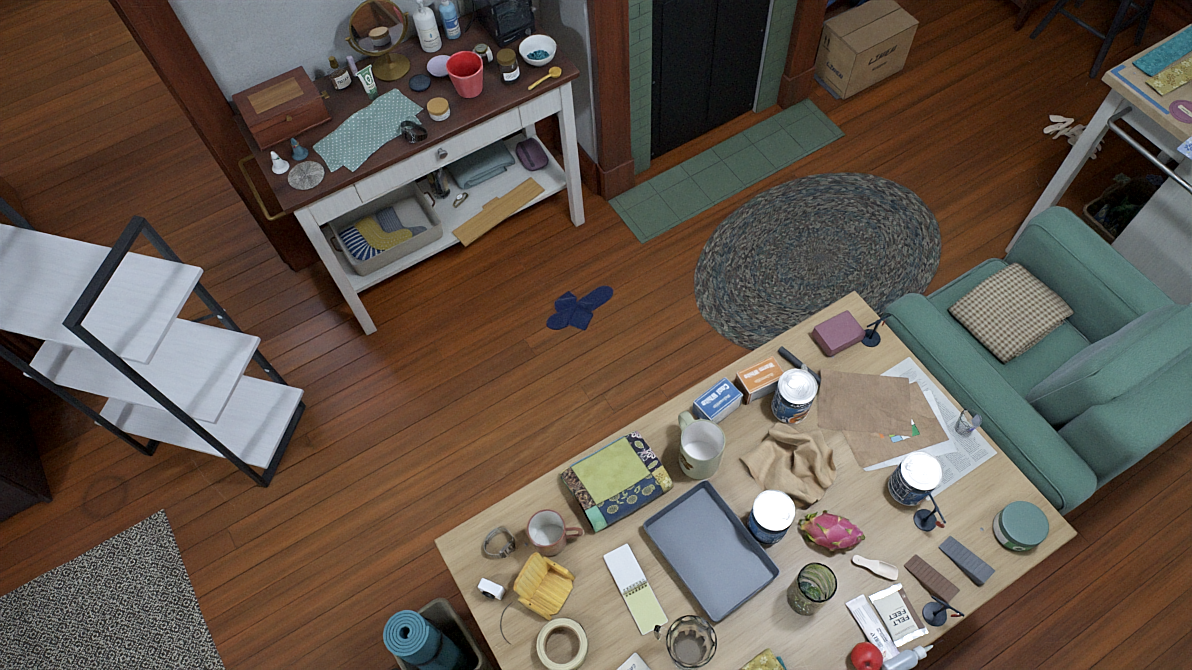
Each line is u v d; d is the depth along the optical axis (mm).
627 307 2968
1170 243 2415
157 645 2452
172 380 2271
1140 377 1906
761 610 1738
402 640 1849
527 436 2742
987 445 1896
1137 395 1923
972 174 3208
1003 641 2389
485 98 2440
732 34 2944
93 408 2841
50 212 3261
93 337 1824
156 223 3218
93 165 3372
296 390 2629
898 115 3365
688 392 1985
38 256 2053
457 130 2392
